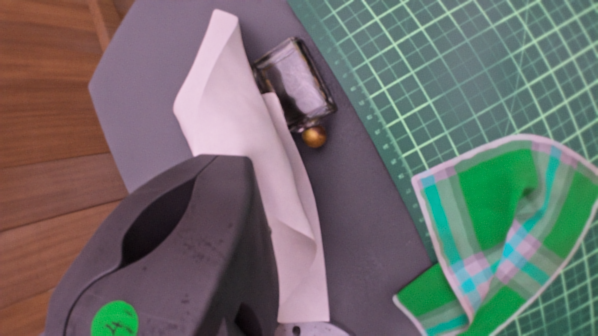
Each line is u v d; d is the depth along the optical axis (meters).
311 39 0.228
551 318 0.161
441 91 0.189
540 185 0.151
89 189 0.456
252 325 0.117
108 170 0.511
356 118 0.222
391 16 0.195
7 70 0.384
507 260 0.179
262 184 0.179
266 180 0.178
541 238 0.164
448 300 0.202
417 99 0.197
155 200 0.111
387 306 0.231
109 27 0.669
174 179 0.124
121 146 0.361
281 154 0.187
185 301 0.073
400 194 0.213
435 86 0.190
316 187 0.245
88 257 0.086
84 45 0.613
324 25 0.218
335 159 0.235
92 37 0.649
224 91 0.182
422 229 0.208
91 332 0.063
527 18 0.148
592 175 0.140
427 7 0.182
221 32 0.258
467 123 0.184
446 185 0.196
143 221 0.105
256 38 0.249
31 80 0.429
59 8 0.576
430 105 0.194
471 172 0.186
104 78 0.367
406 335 0.226
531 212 0.162
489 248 0.175
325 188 0.242
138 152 0.344
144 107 0.328
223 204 0.105
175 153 0.312
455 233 0.192
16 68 0.406
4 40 0.393
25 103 0.403
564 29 0.135
